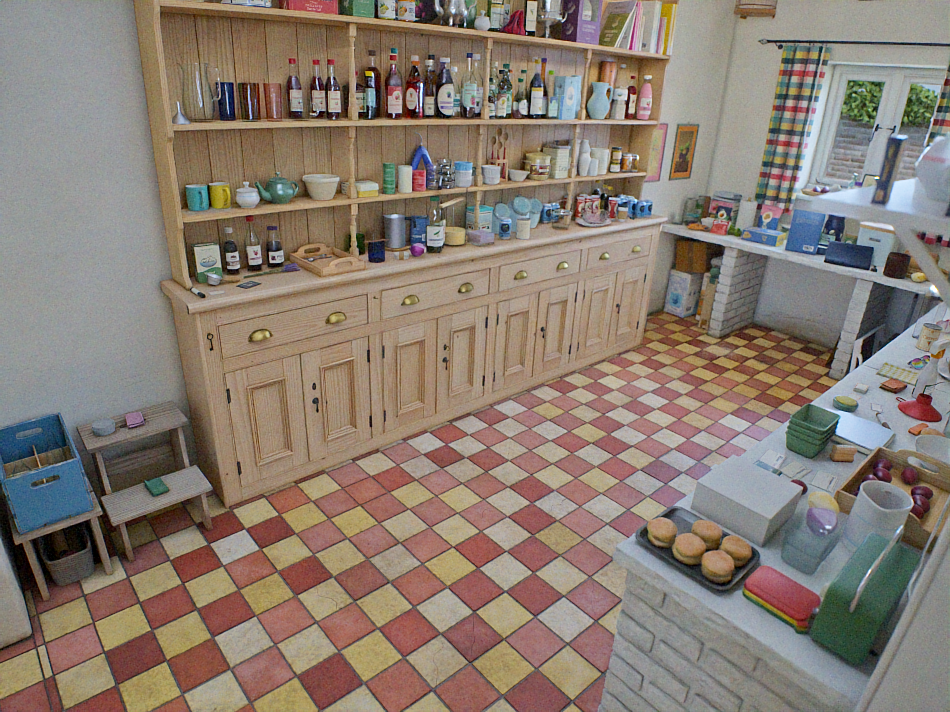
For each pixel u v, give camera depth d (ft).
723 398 12.390
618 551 4.555
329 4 7.531
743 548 4.342
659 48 12.059
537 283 11.488
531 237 11.120
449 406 11.019
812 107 13.802
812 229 13.302
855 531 4.495
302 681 6.148
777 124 14.461
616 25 11.291
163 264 7.970
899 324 13.808
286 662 6.354
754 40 14.686
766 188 15.242
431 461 9.936
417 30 8.683
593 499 9.165
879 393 7.119
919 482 5.395
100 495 8.415
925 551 4.485
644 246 13.502
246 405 8.283
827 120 14.577
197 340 7.621
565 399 12.072
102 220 7.306
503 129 10.995
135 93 7.074
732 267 14.650
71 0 6.339
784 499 4.687
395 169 9.779
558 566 7.841
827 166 14.928
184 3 6.425
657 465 10.065
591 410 11.706
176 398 8.708
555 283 11.847
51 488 6.542
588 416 11.487
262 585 7.316
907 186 3.764
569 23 10.505
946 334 9.119
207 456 8.740
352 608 7.065
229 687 6.027
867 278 12.318
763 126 15.067
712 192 16.543
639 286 13.920
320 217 9.192
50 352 7.399
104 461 8.043
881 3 12.481
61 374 7.568
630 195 13.890
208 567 7.534
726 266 14.743
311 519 8.477
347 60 8.617
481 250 10.147
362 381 9.494
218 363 7.808
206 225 8.108
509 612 7.113
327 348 8.856
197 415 8.592
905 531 4.638
